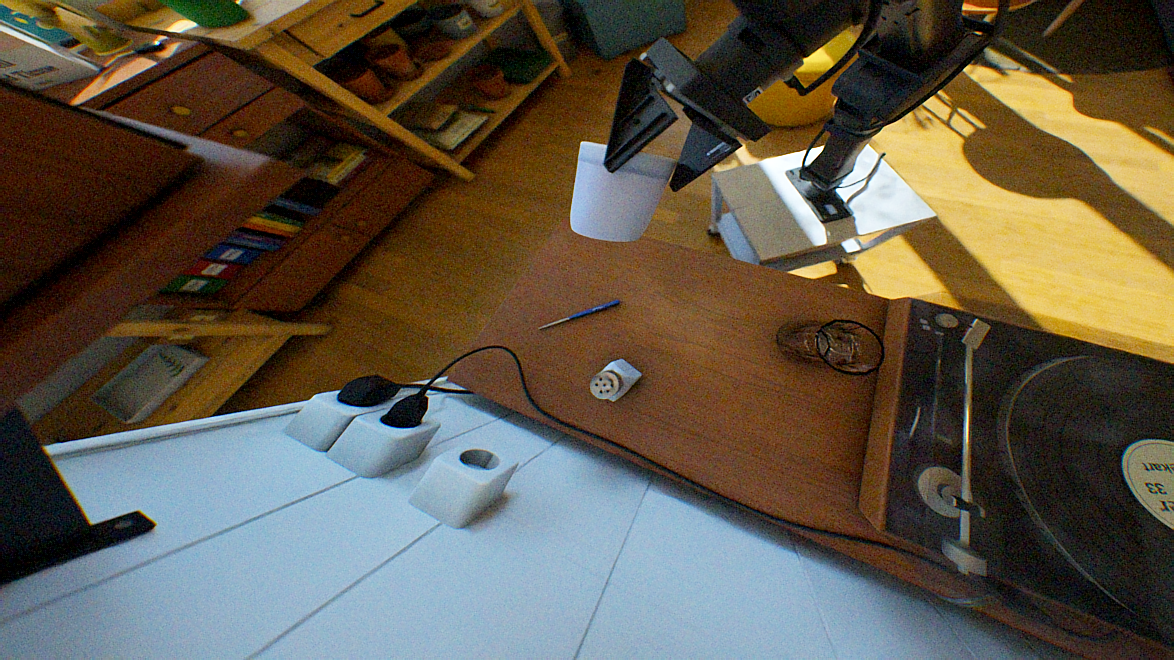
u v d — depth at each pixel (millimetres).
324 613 195
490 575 251
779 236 698
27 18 746
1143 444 350
